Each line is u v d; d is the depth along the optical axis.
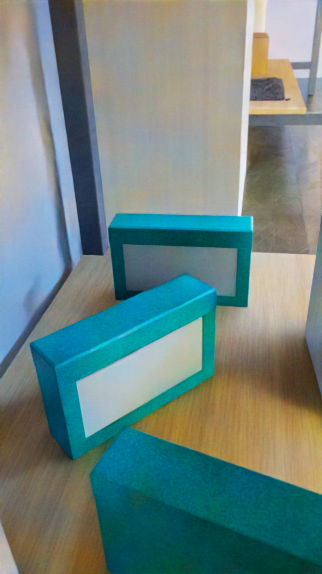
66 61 0.735
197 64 0.814
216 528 0.310
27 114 0.735
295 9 3.193
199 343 0.571
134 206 0.970
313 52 2.719
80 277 0.837
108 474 0.342
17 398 0.592
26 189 0.746
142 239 0.705
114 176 0.944
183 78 0.829
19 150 0.716
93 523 0.448
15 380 0.620
